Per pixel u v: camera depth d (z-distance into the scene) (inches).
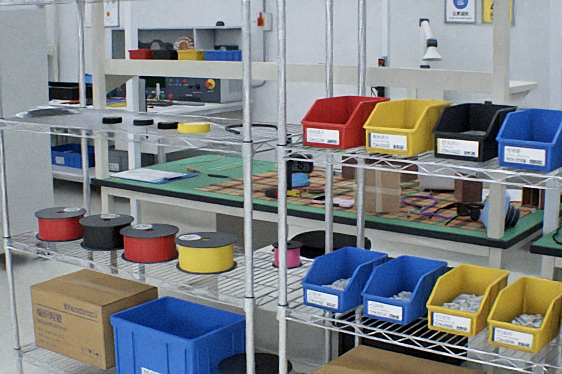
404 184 132.77
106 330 120.97
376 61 231.79
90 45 297.86
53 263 197.02
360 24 102.34
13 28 183.30
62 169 273.53
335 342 128.05
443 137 83.38
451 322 85.93
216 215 136.64
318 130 90.75
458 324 85.50
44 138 194.25
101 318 120.21
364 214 107.00
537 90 205.90
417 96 213.75
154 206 144.56
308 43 243.87
